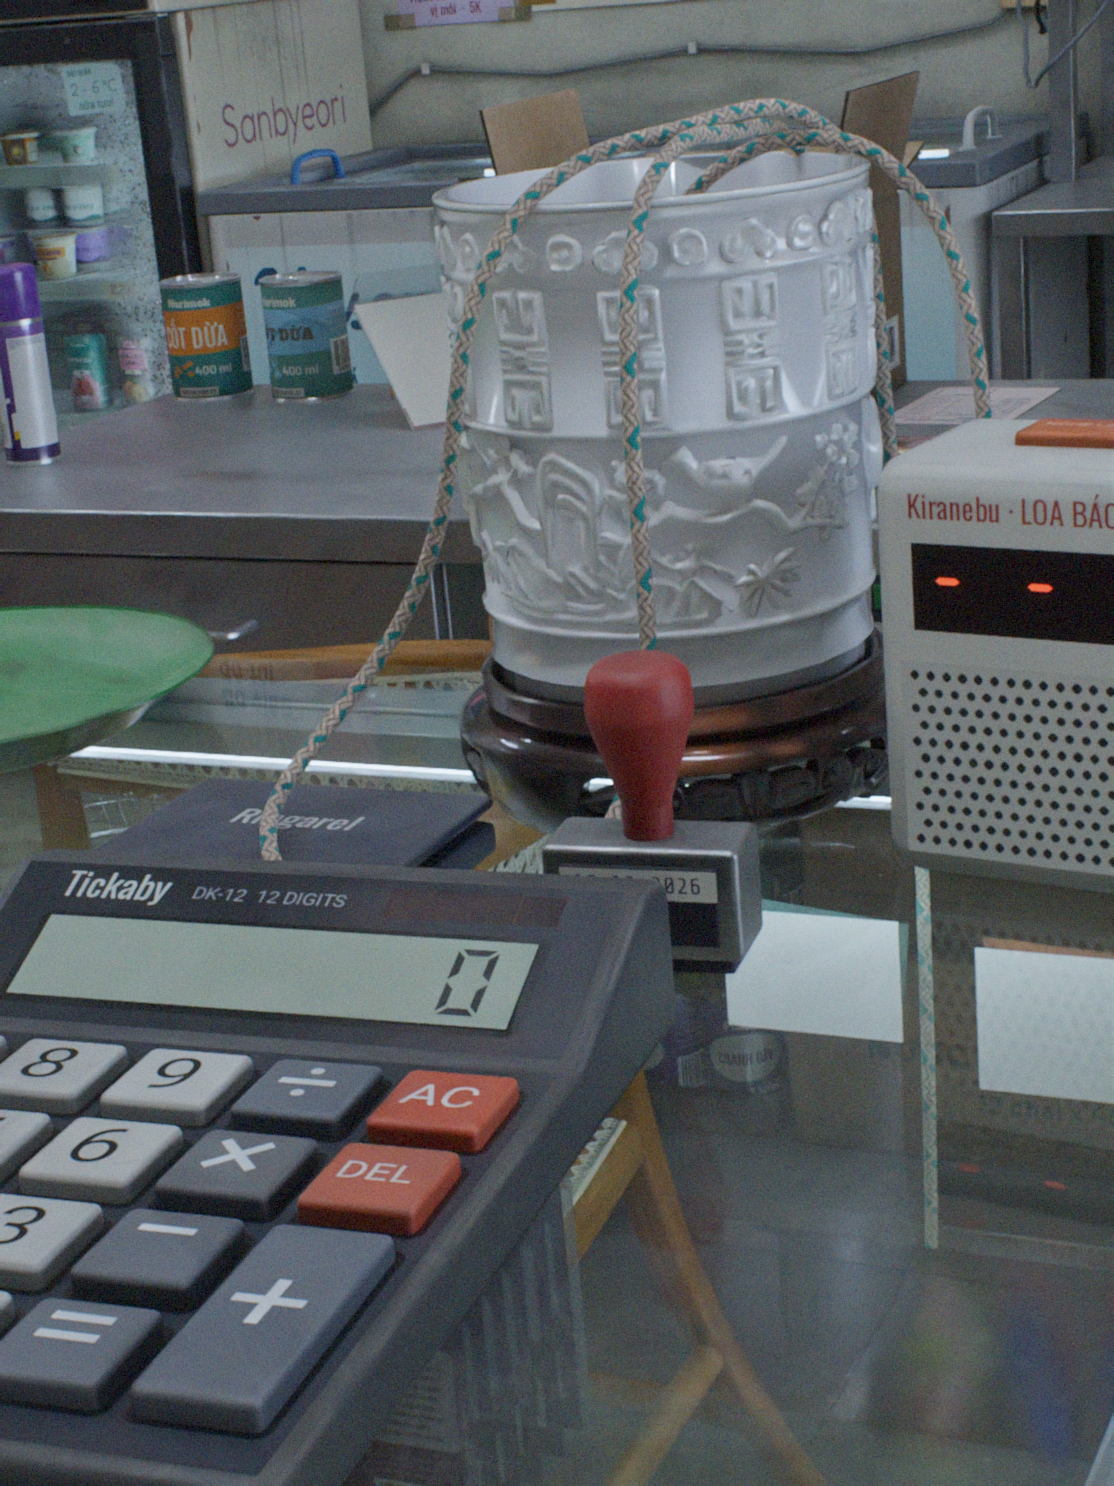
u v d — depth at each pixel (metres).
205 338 2.364
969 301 0.687
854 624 0.695
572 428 0.654
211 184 3.450
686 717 0.585
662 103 3.706
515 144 2.091
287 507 1.904
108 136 3.717
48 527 1.972
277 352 2.330
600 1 3.691
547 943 0.537
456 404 0.644
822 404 0.661
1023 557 0.603
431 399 2.178
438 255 0.684
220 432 2.225
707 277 0.636
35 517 1.974
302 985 0.542
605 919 0.539
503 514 0.682
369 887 0.562
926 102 3.551
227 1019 0.540
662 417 0.645
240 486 1.993
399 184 3.256
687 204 0.630
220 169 3.468
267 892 0.568
